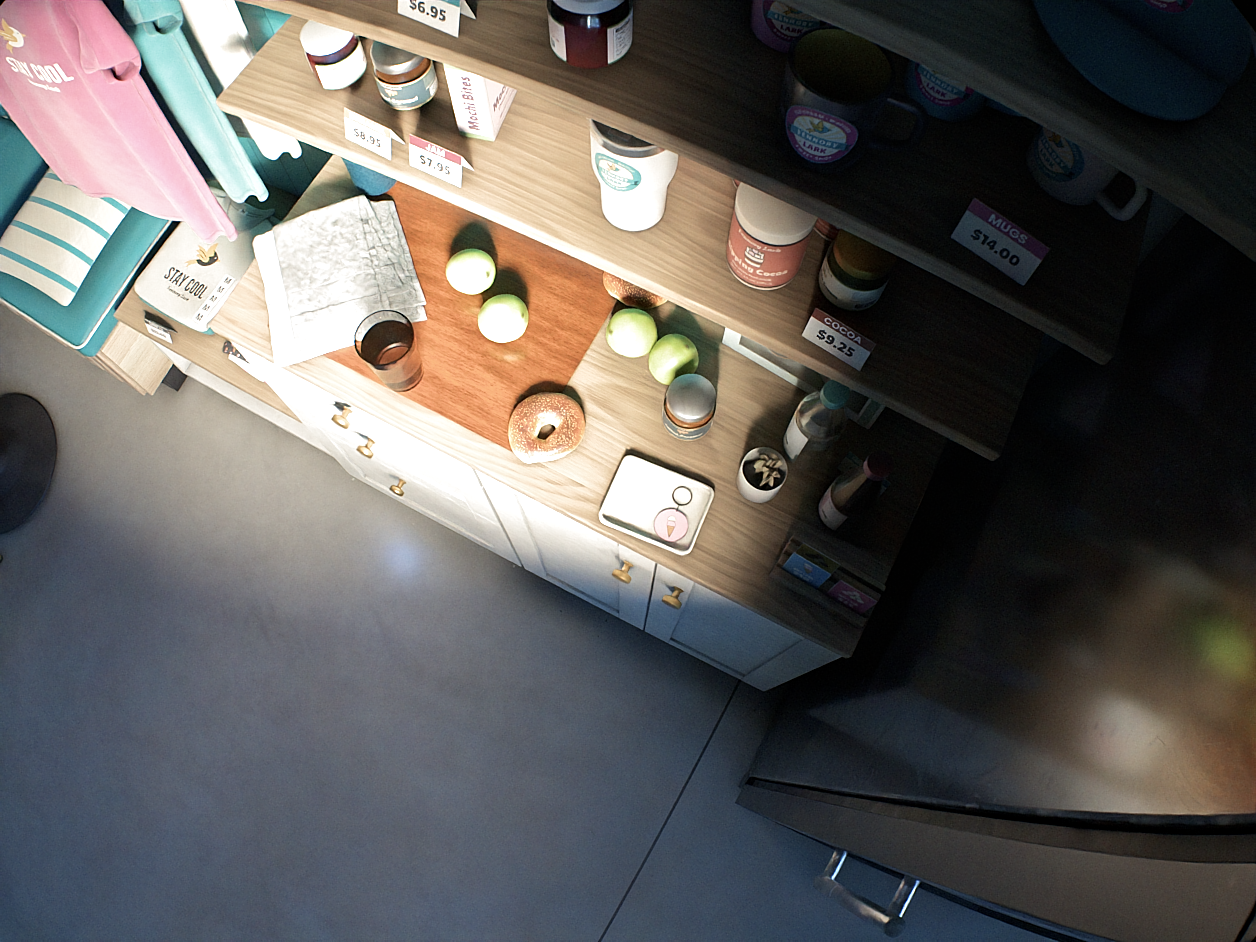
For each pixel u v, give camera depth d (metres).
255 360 1.432
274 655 2.079
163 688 2.048
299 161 1.724
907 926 1.918
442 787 2.003
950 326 0.968
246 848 1.948
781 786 1.557
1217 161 0.437
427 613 2.114
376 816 1.981
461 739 2.035
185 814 1.965
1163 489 0.592
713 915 1.929
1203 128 0.444
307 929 1.899
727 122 0.731
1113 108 0.442
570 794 2.004
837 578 1.202
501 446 1.280
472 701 2.059
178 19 0.946
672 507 1.256
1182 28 0.412
